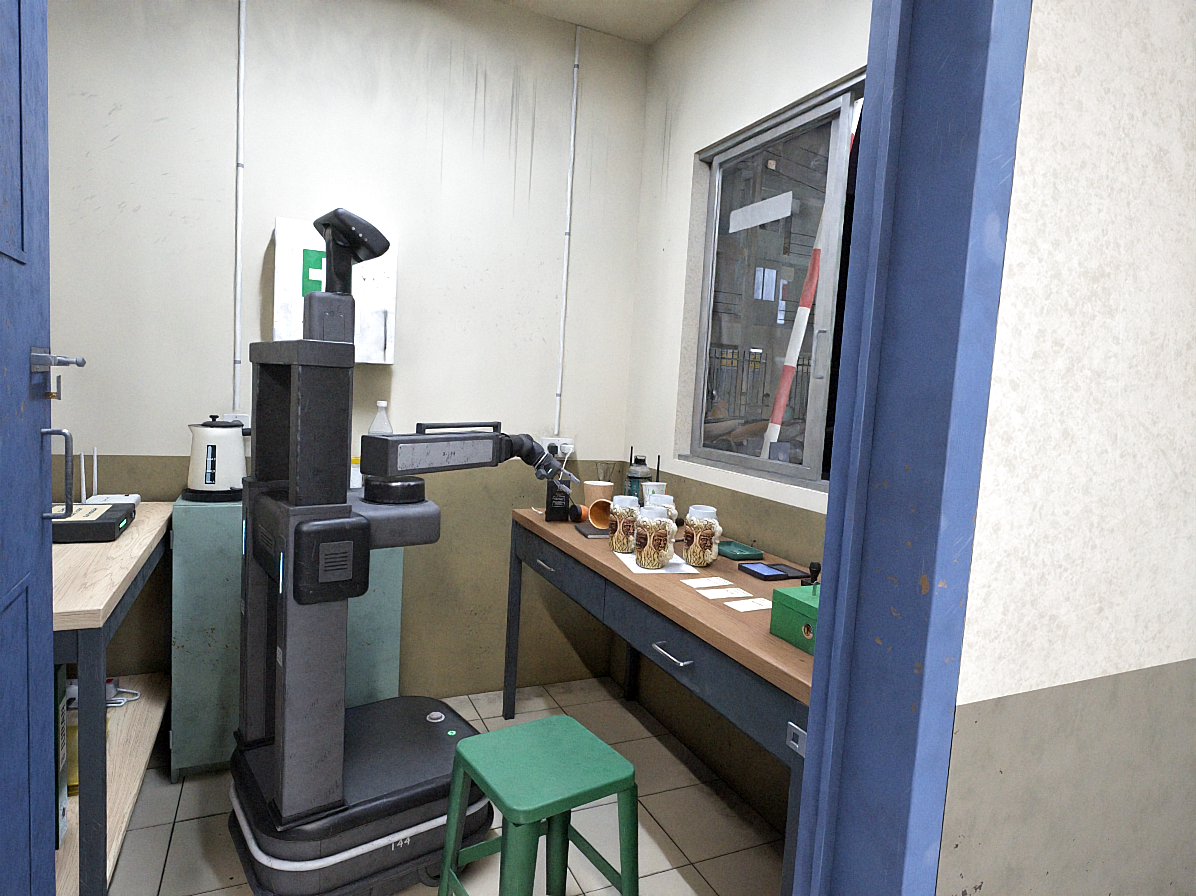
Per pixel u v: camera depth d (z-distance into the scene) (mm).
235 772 1599
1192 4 590
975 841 586
